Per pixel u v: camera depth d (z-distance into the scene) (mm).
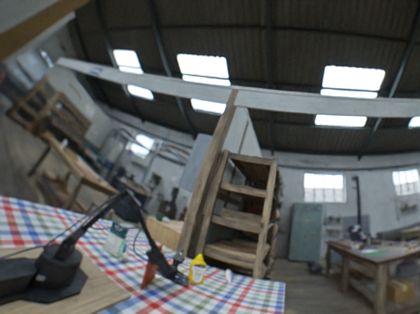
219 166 1486
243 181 2421
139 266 265
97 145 4162
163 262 261
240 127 2261
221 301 261
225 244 1135
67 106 2887
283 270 2035
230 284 434
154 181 4067
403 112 1870
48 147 884
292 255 2838
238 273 969
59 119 2480
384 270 740
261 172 2027
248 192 1353
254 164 1797
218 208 1443
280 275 1746
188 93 2060
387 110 1907
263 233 1030
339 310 629
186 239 811
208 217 1081
